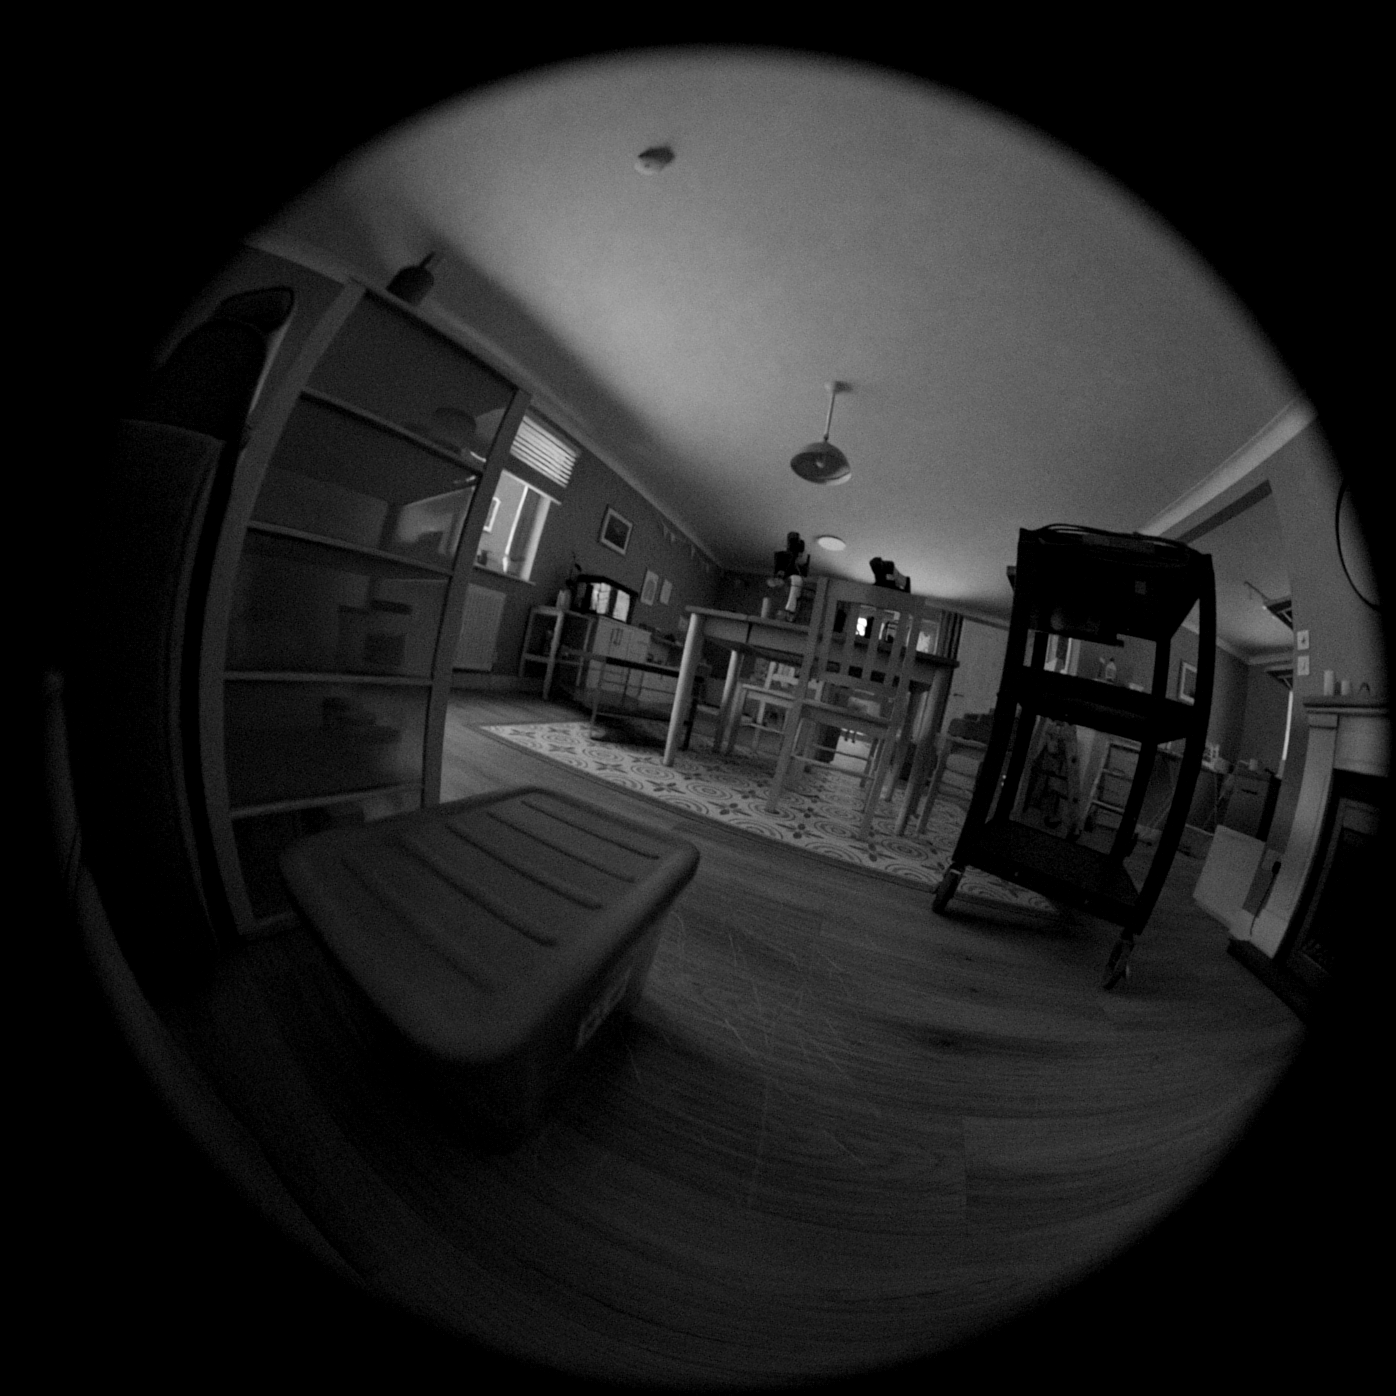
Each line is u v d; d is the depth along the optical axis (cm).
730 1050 41.5
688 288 124.3
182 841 13.9
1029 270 52.7
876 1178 21.8
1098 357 72.7
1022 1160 18.4
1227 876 70.2
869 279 96.6
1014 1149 20.6
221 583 19.0
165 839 11.8
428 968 18.4
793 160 40.6
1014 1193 14.0
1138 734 91.8
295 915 31.9
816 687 266.4
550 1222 13.8
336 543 31.8
